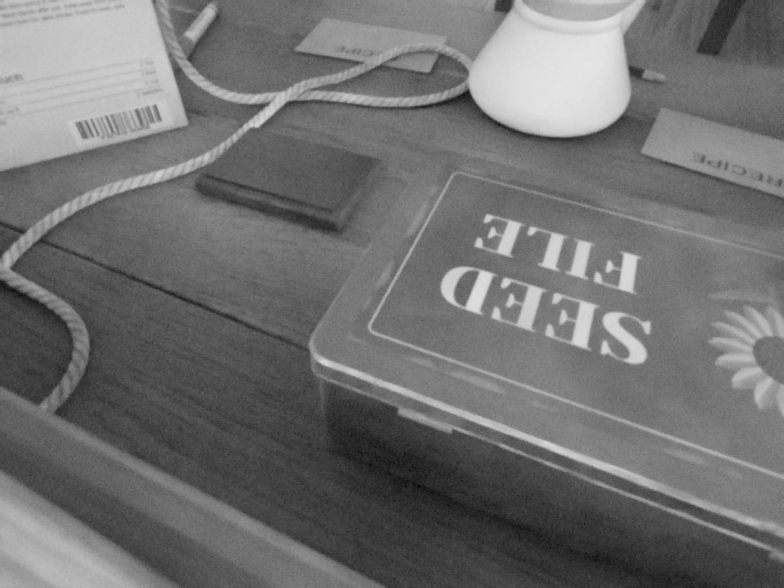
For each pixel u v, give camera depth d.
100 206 0.328
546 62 0.360
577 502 0.171
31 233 0.301
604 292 0.191
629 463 0.148
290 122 0.398
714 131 0.402
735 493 0.144
